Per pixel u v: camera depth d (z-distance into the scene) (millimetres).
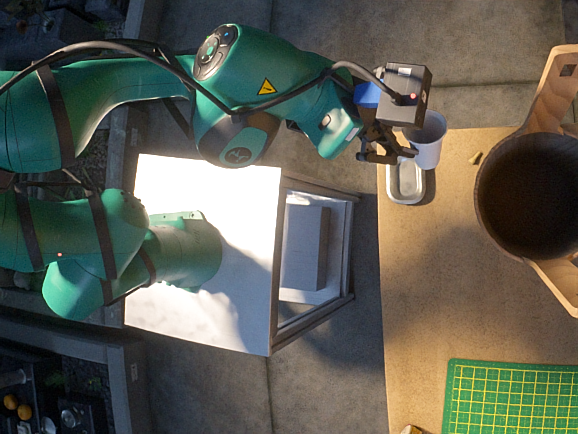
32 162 376
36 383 1277
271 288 937
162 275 762
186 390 1566
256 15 1952
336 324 1654
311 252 1480
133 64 504
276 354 1619
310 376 1602
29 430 1204
